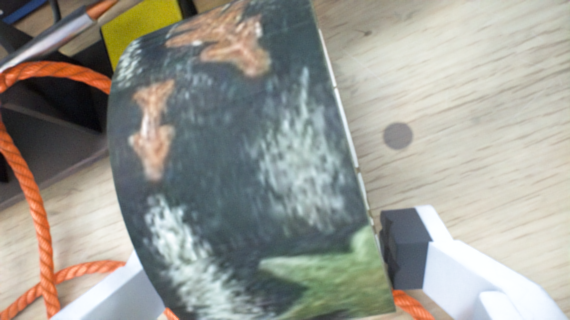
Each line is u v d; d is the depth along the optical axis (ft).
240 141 0.230
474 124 0.518
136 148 0.249
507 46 0.524
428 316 0.474
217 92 0.241
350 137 0.513
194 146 0.238
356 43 0.586
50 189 0.698
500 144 0.504
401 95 0.552
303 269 0.243
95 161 0.670
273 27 0.248
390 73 0.563
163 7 0.603
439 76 0.542
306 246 0.234
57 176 0.670
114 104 0.265
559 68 0.501
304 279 0.248
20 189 0.684
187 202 0.239
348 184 0.218
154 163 0.244
